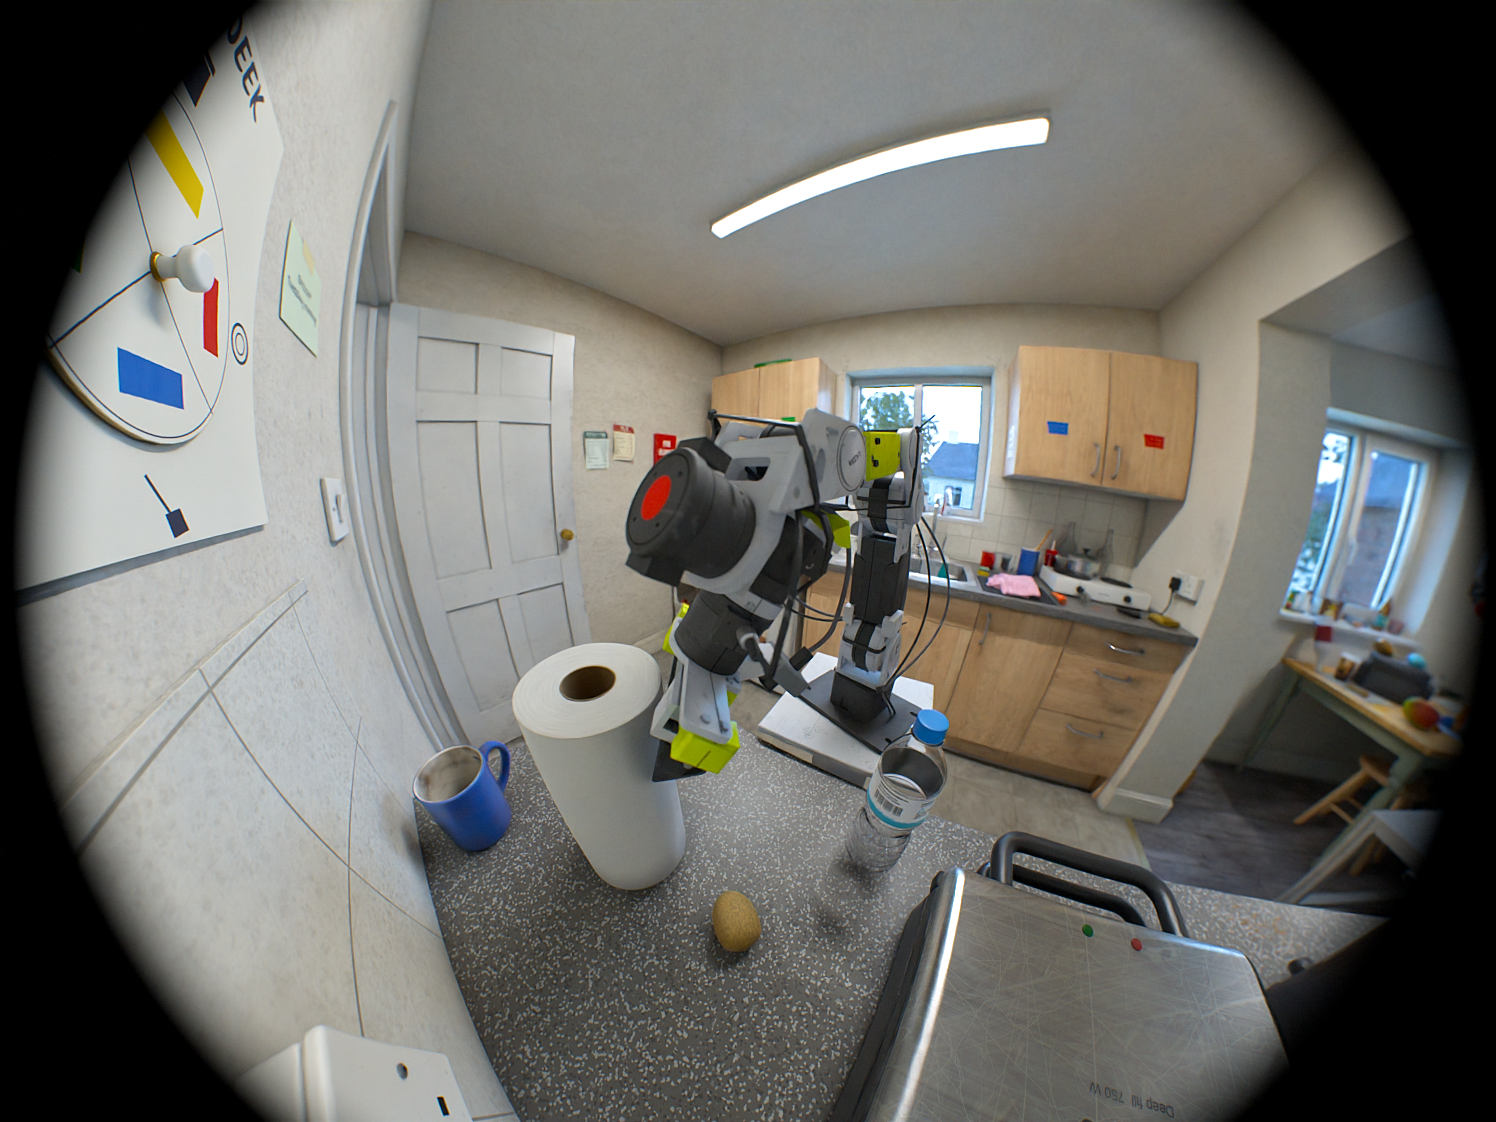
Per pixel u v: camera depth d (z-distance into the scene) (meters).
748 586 0.166
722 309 1.613
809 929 0.175
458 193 0.487
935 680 1.227
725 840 0.263
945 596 1.152
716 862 0.238
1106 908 0.102
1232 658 0.430
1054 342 1.010
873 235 0.889
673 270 1.199
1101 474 0.859
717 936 0.157
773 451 0.165
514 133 0.369
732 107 0.414
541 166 0.505
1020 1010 0.055
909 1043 0.058
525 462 1.136
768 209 0.770
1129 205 0.338
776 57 0.279
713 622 0.183
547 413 1.153
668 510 0.127
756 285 1.349
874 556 0.358
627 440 1.702
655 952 0.150
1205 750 0.473
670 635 0.204
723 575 0.157
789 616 0.134
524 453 1.124
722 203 0.785
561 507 1.306
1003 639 1.027
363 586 0.315
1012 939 0.092
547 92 0.290
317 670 0.129
